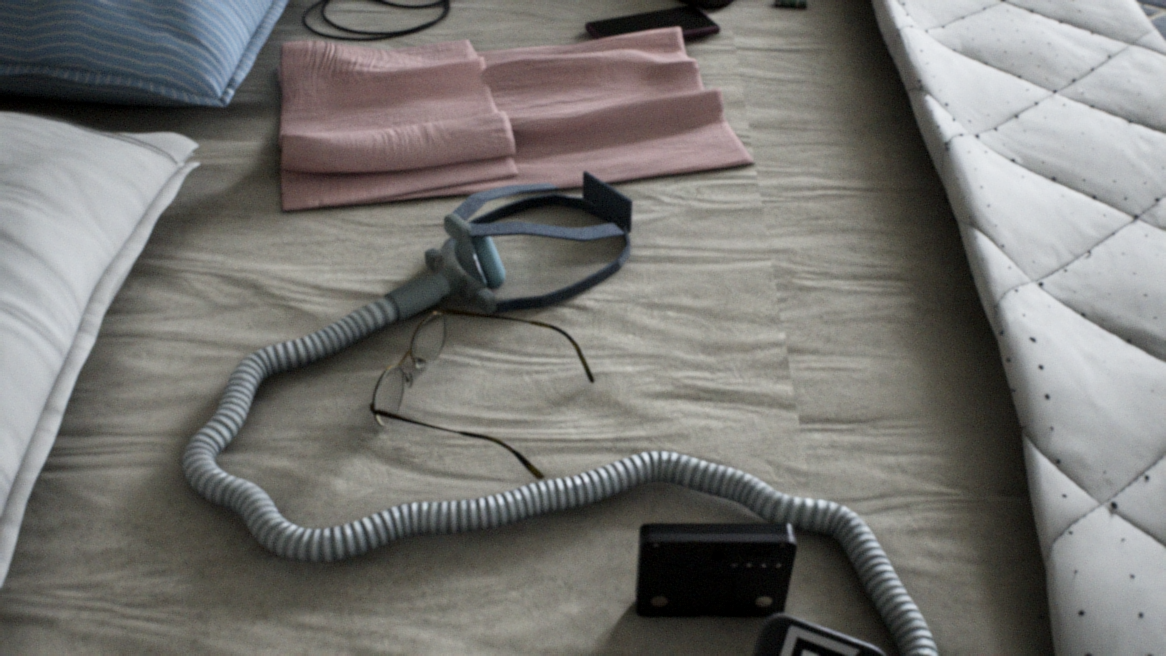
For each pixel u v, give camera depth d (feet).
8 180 2.803
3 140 2.981
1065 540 2.359
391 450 2.702
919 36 4.127
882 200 3.577
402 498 2.586
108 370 2.918
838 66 4.292
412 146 3.606
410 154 3.600
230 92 3.767
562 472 2.655
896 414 2.821
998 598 2.387
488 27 4.522
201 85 3.730
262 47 4.344
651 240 3.397
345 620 2.329
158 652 2.265
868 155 3.790
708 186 3.634
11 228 2.655
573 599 2.369
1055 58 4.152
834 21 4.602
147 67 3.714
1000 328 2.811
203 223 3.425
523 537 2.503
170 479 2.614
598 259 3.319
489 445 2.721
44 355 2.524
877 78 4.220
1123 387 2.755
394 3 4.657
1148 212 3.382
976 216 3.169
